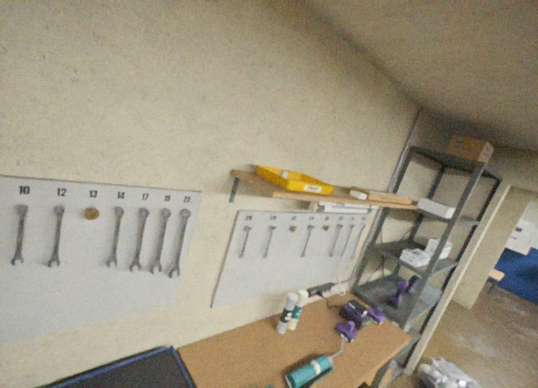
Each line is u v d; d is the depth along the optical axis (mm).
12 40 582
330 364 1350
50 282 783
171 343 1207
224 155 1026
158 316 1105
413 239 2768
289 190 989
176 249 985
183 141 903
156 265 949
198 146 945
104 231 827
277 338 1479
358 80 1368
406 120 1852
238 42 898
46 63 626
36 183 679
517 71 1027
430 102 1732
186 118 881
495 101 1387
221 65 890
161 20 737
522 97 1247
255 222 1239
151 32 733
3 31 571
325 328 1686
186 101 861
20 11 575
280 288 1576
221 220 1133
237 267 1273
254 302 1496
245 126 1038
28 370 856
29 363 849
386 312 2054
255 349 1359
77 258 805
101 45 676
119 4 670
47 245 743
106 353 1012
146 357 1073
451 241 2583
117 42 694
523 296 6418
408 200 1789
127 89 746
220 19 835
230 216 1156
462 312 4644
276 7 939
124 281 930
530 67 975
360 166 1685
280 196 914
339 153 1493
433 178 2649
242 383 1158
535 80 1058
